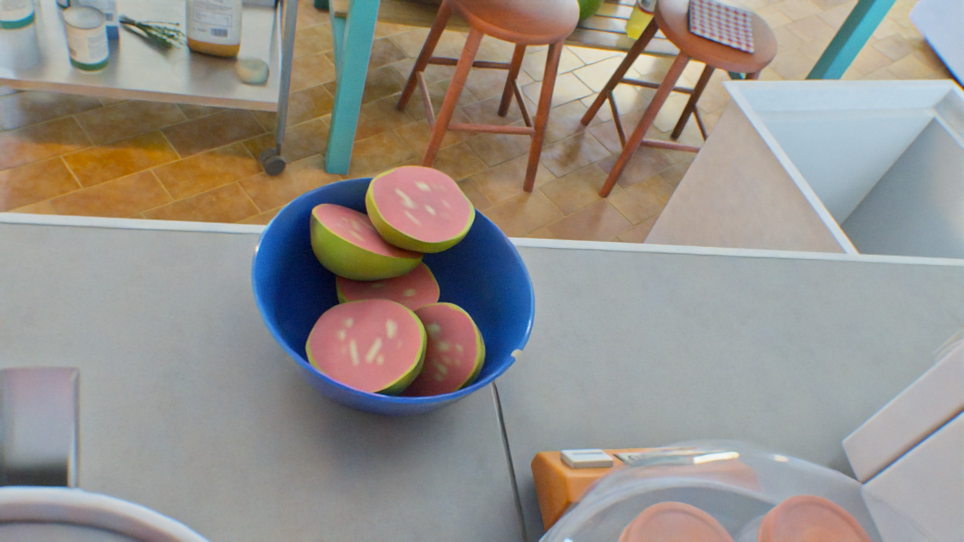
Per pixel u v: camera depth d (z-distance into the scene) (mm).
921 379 477
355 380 431
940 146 1740
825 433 561
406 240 469
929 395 471
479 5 1693
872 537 518
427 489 461
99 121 1837
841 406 580
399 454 470
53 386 268
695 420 540
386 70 2212
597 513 409
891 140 1769
